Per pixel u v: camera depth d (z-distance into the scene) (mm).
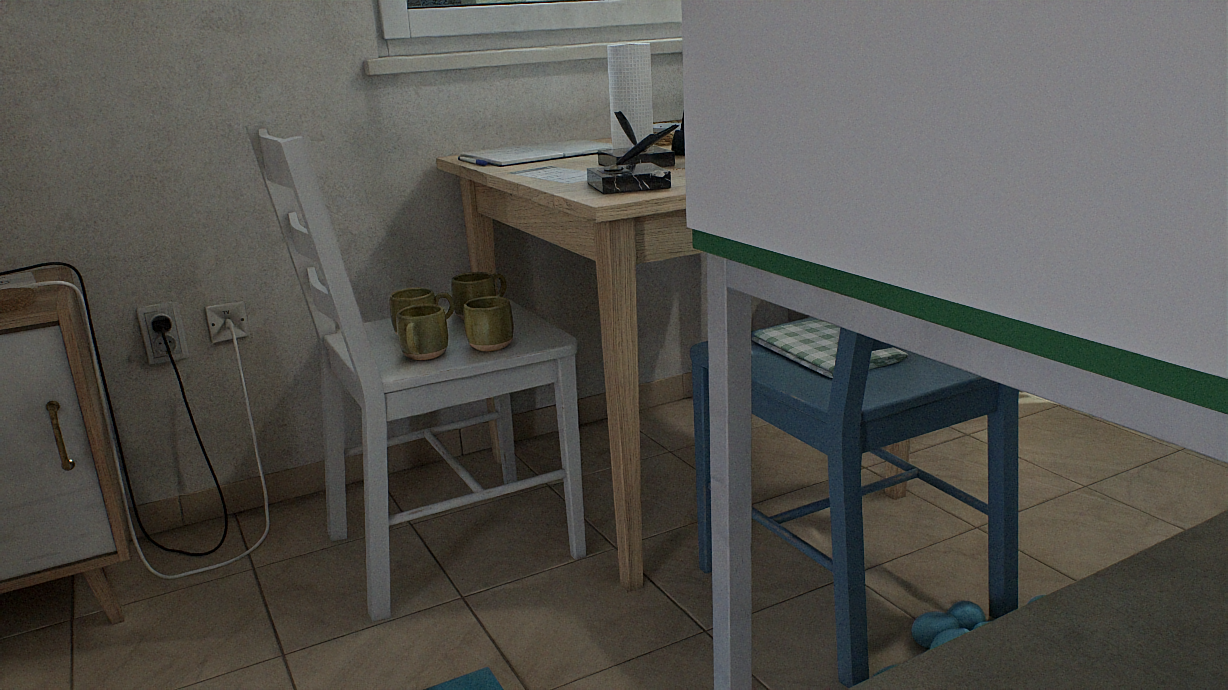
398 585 1889
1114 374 577
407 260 2242
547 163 2002
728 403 977
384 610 1777
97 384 1952
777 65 777
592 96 2348
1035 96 578
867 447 1468
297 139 1480
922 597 1762
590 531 2049
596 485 2249
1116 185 545
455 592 1855
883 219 709
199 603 1864
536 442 2496
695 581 1849
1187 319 525
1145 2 509
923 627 1605
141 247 1971
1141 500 2055
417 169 2195
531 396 2498
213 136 1977
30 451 1639
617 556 1949
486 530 2076
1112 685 1178
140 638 1764
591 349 2545
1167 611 1312
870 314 765
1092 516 2003
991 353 667
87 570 1729
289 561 1995
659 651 1652
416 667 1644
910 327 730
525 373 1783
